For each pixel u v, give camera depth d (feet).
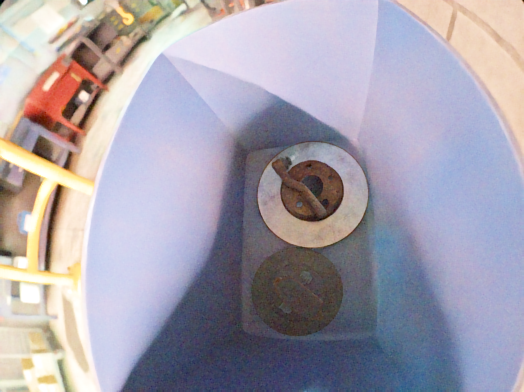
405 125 0.777
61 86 3.480
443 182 0.535
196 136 1.279
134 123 0.786
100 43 4.861
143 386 0.543
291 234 1.599
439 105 0.463
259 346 1.276
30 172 3.624
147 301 0.765
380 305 1.200
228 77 1.163
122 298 0.641
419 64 0.490
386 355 0.842
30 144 2.681
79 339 2.415
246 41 0.895
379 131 1.156
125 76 5.407
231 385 0.761
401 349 0.718
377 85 0.993
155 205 0.915
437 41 0.321
